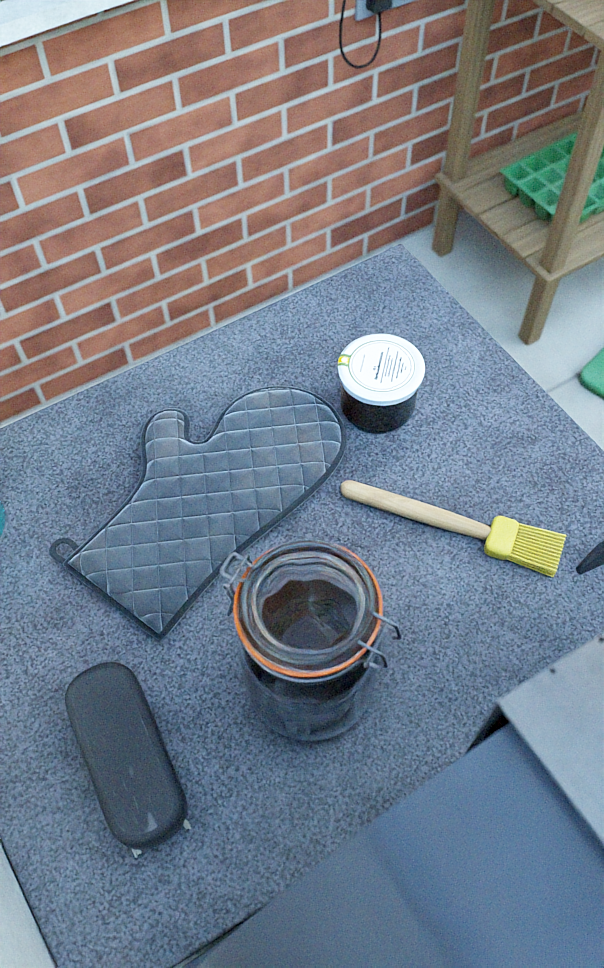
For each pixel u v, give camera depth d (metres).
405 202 2.192
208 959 0.506
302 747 0.724
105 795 0.654
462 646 0.768
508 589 0.796
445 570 0.806
